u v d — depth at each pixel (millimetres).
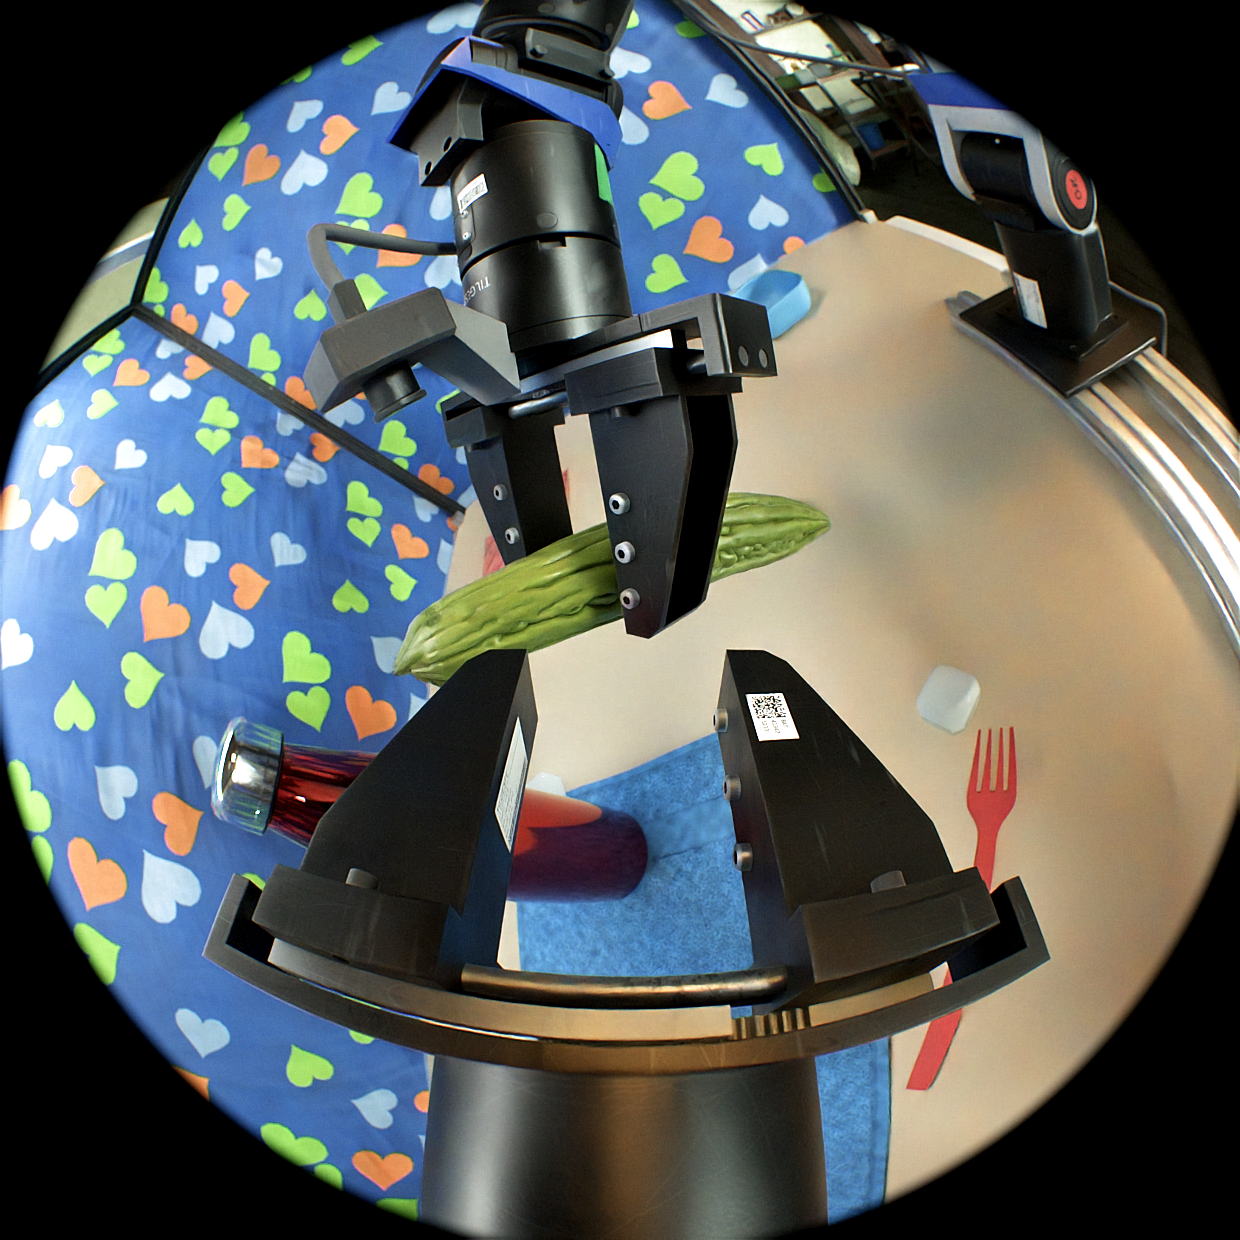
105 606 271
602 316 122
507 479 173
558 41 65
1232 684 78
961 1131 75
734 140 363
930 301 316
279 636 471
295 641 488
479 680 109
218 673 384
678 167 402
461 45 53
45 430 185
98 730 227
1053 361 183
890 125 1848
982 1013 119
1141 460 133
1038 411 217
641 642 393
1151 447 128
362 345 87
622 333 109
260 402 546
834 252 448
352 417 649
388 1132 220
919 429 287
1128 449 142
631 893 289
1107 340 148
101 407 277
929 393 290
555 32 61
